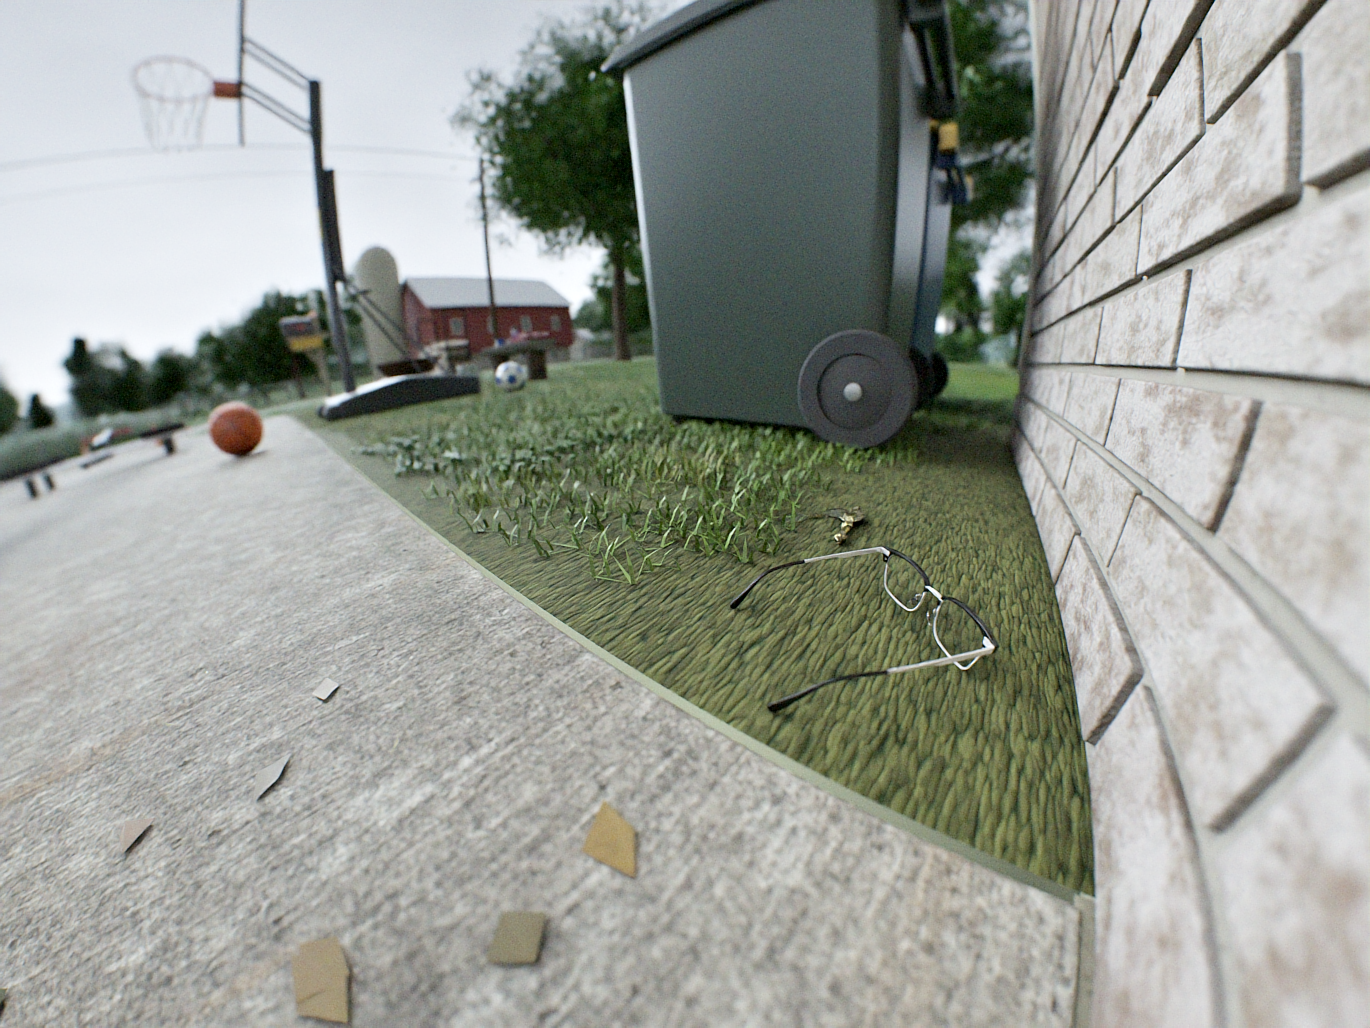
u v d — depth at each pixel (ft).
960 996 0.286
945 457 2.493
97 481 4.625
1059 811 0.460
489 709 0.759
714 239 2.717
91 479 5.132
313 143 5.526
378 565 1.342
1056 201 1.533
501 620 1.044
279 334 104.120
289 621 1.004
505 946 0.373
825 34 1.648
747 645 0.932
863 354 2.332
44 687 0.568
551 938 0.392
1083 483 0.921
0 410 45.776
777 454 2.367
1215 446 0.346
